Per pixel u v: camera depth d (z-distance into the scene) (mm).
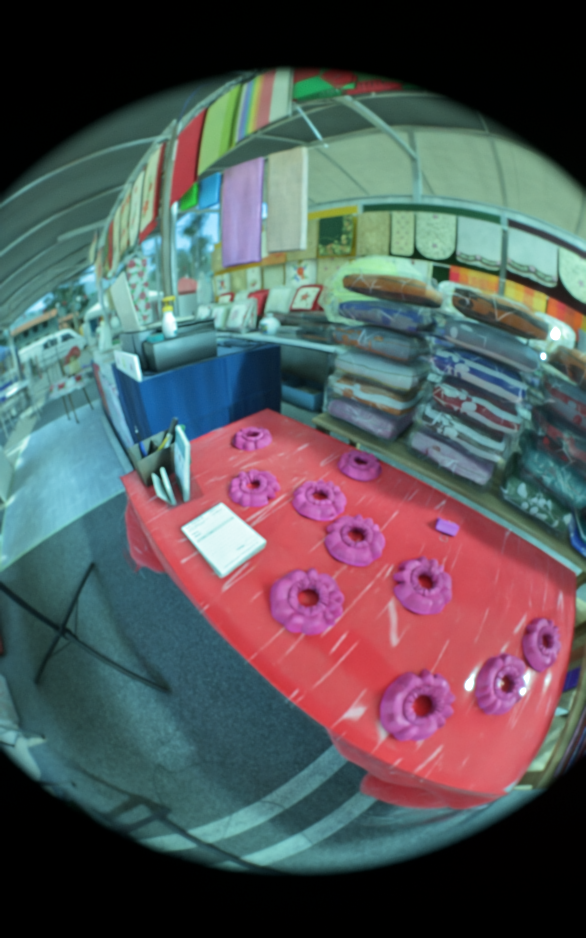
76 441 2199
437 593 362
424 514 538
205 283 3515
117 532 1304
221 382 822
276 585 389
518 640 264
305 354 3339
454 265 1349
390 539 486
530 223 608
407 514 540
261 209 590
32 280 1672
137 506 539
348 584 409
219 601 377
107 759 276
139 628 872
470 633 305
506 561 411
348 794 323
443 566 403
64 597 880
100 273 1693
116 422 1782
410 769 136
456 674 253
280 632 340
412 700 221
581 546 345
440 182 1312
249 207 585
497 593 356
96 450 2038
